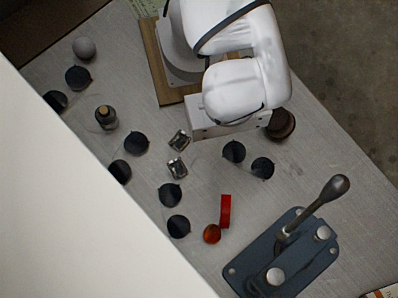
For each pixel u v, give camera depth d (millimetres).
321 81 2661
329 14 2701
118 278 841
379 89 2684
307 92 1712
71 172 852
